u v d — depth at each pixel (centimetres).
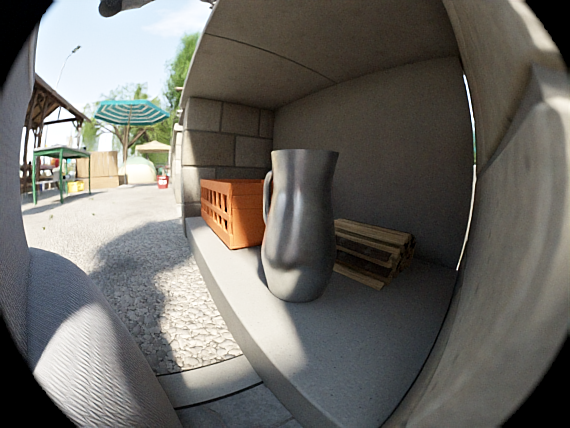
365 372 12.8
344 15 24.5
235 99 76.1
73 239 47.3
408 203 43.2
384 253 28.2
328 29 30.1
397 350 14.9
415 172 41.0
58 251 33.4
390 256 27.4
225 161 82.4
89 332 6.3
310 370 13.8
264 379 17.8
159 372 15.5
